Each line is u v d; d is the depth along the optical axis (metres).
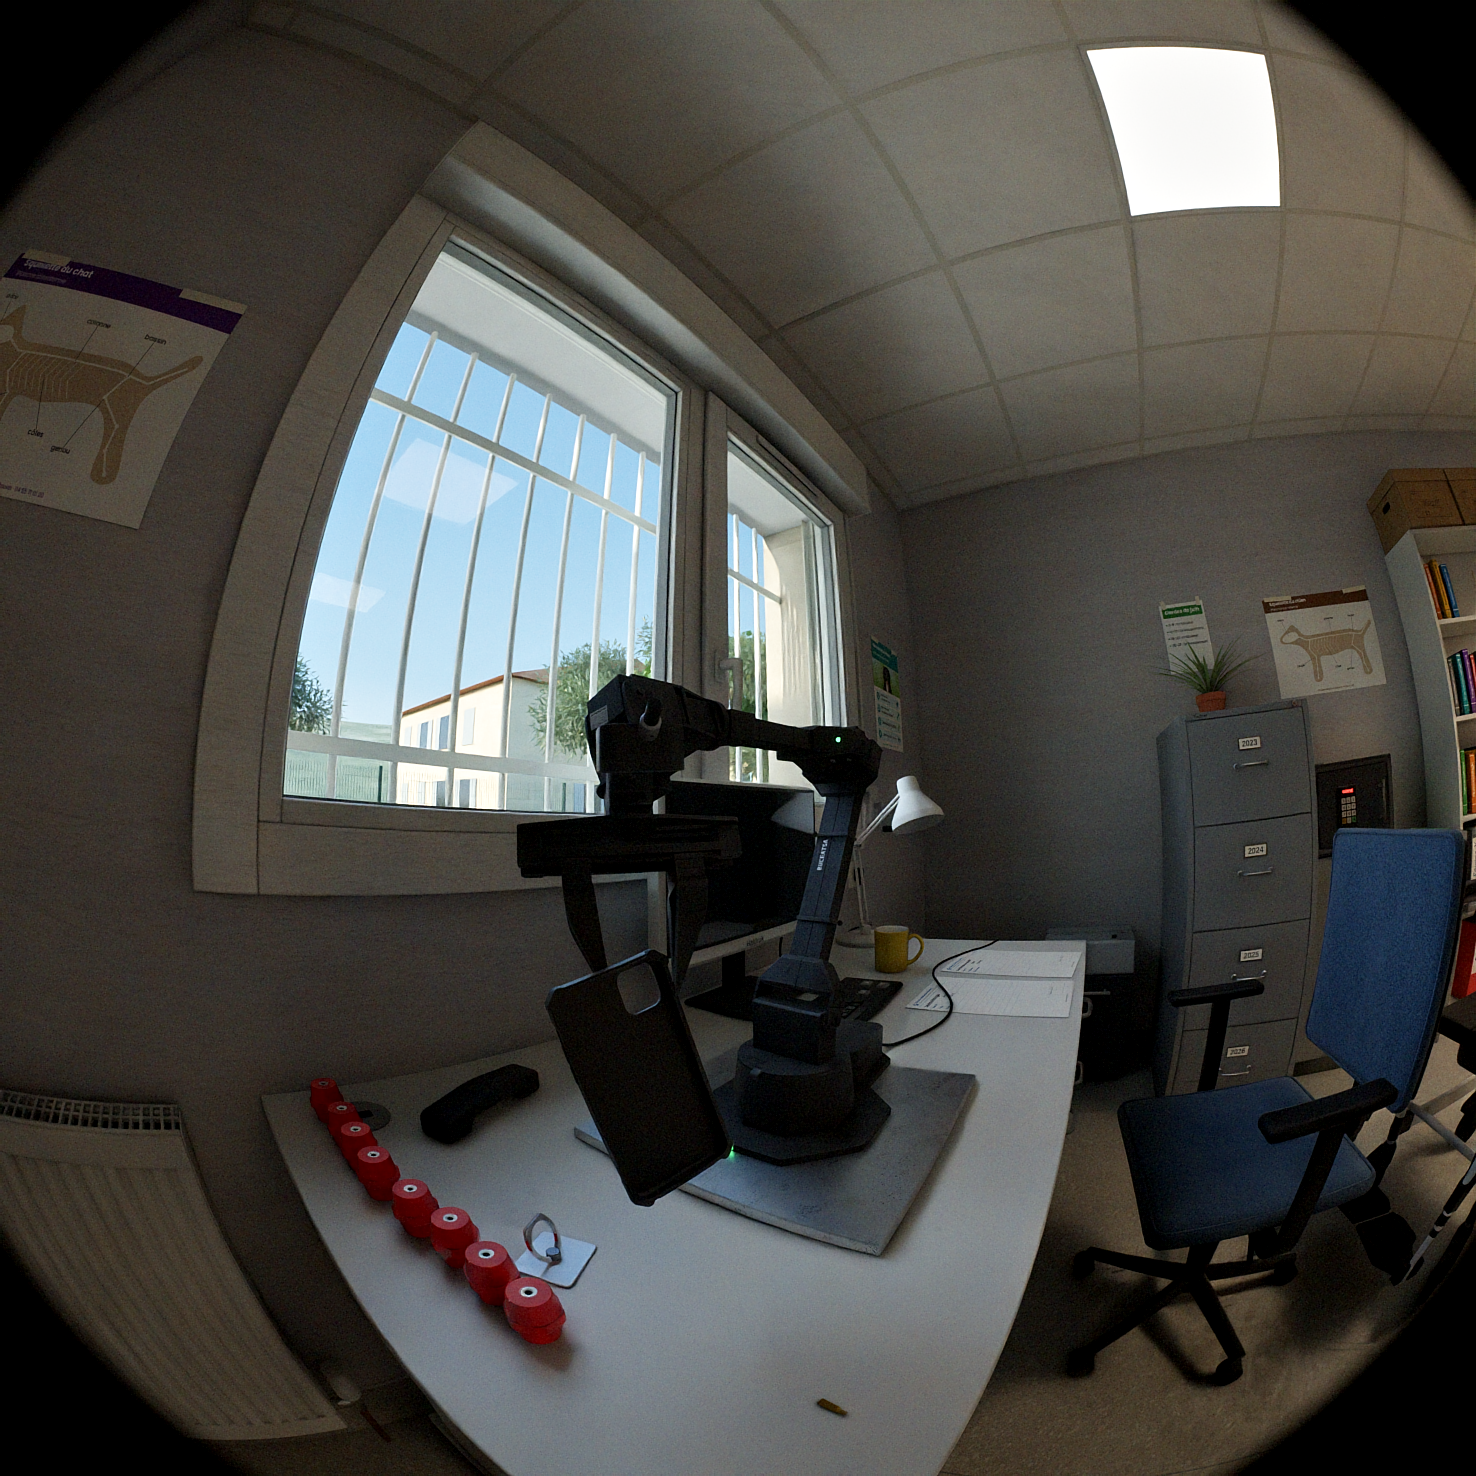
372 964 0.560
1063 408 1.722
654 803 0.857
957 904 2.235
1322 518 1.343
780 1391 0.152
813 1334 0.203
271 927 0.461
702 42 0.540
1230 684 1.635
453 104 0.588
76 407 0.228
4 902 0.166
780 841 1.109
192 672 0.416
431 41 0.383
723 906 0.935
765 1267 0.280
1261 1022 0.974
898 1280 0.249
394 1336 0.144
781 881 1.096
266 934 0.454
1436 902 0.277
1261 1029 0.961
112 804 0.318
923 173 0.877
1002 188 0.867
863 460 2.233
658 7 0.433
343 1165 0.318
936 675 2.446
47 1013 0.179
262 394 0.463
